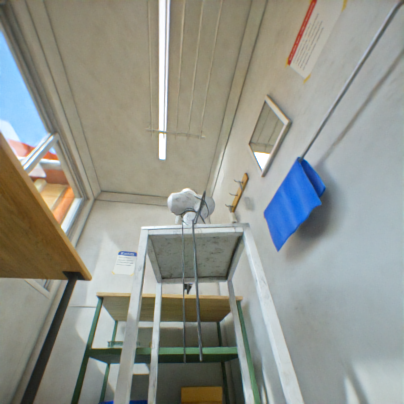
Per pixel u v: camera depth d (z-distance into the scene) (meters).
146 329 1.628
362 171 0.563
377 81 0.534
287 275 0.883
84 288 1.770
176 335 1.631
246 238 0.584
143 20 1.323
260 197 1.181
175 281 0.893
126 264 1.978
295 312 0.817
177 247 0.703
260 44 1.290
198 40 1.299
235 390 1.414
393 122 0.490
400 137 0.474
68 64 1.495
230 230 0.606
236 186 1.612
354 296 0.568
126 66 1.512
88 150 2.039
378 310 0.503
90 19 1.314
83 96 1.663
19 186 0.536
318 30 0.765
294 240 0.847
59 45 1.411
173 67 1.523
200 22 1.235
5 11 1.143
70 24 1.330
